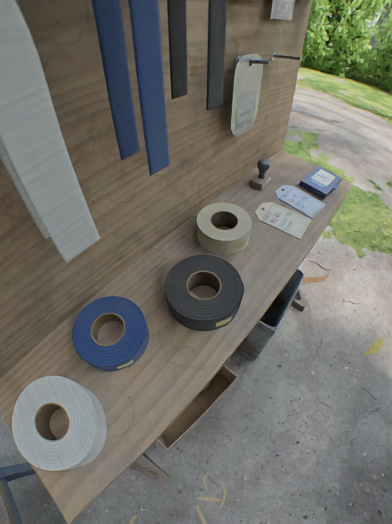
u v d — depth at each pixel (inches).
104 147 11.06
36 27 5.96
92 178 11.54
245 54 14.13
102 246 14.62
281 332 40.14
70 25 6.56
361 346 38.03
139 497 25.51
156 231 18.07
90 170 11.19
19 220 9.57
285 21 14.72
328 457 28.04
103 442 10.79
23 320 12.36
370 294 44.05
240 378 35.88
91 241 8.66
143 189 14.74
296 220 20.35
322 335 39.59
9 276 10.43
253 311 15.62
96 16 5.56
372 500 24.21
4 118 4.33
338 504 24.16
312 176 23.36
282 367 36.70
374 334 39.16
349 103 114.92
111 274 16.65
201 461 28.88
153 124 7.85
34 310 12.72
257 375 36.09
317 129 86.88
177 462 28.76
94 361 12.70
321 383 34.87
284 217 20.53
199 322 13.88
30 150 5.29
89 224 8.18
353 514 23.51
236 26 11.97
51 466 8.86
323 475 26.55
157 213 17.04
